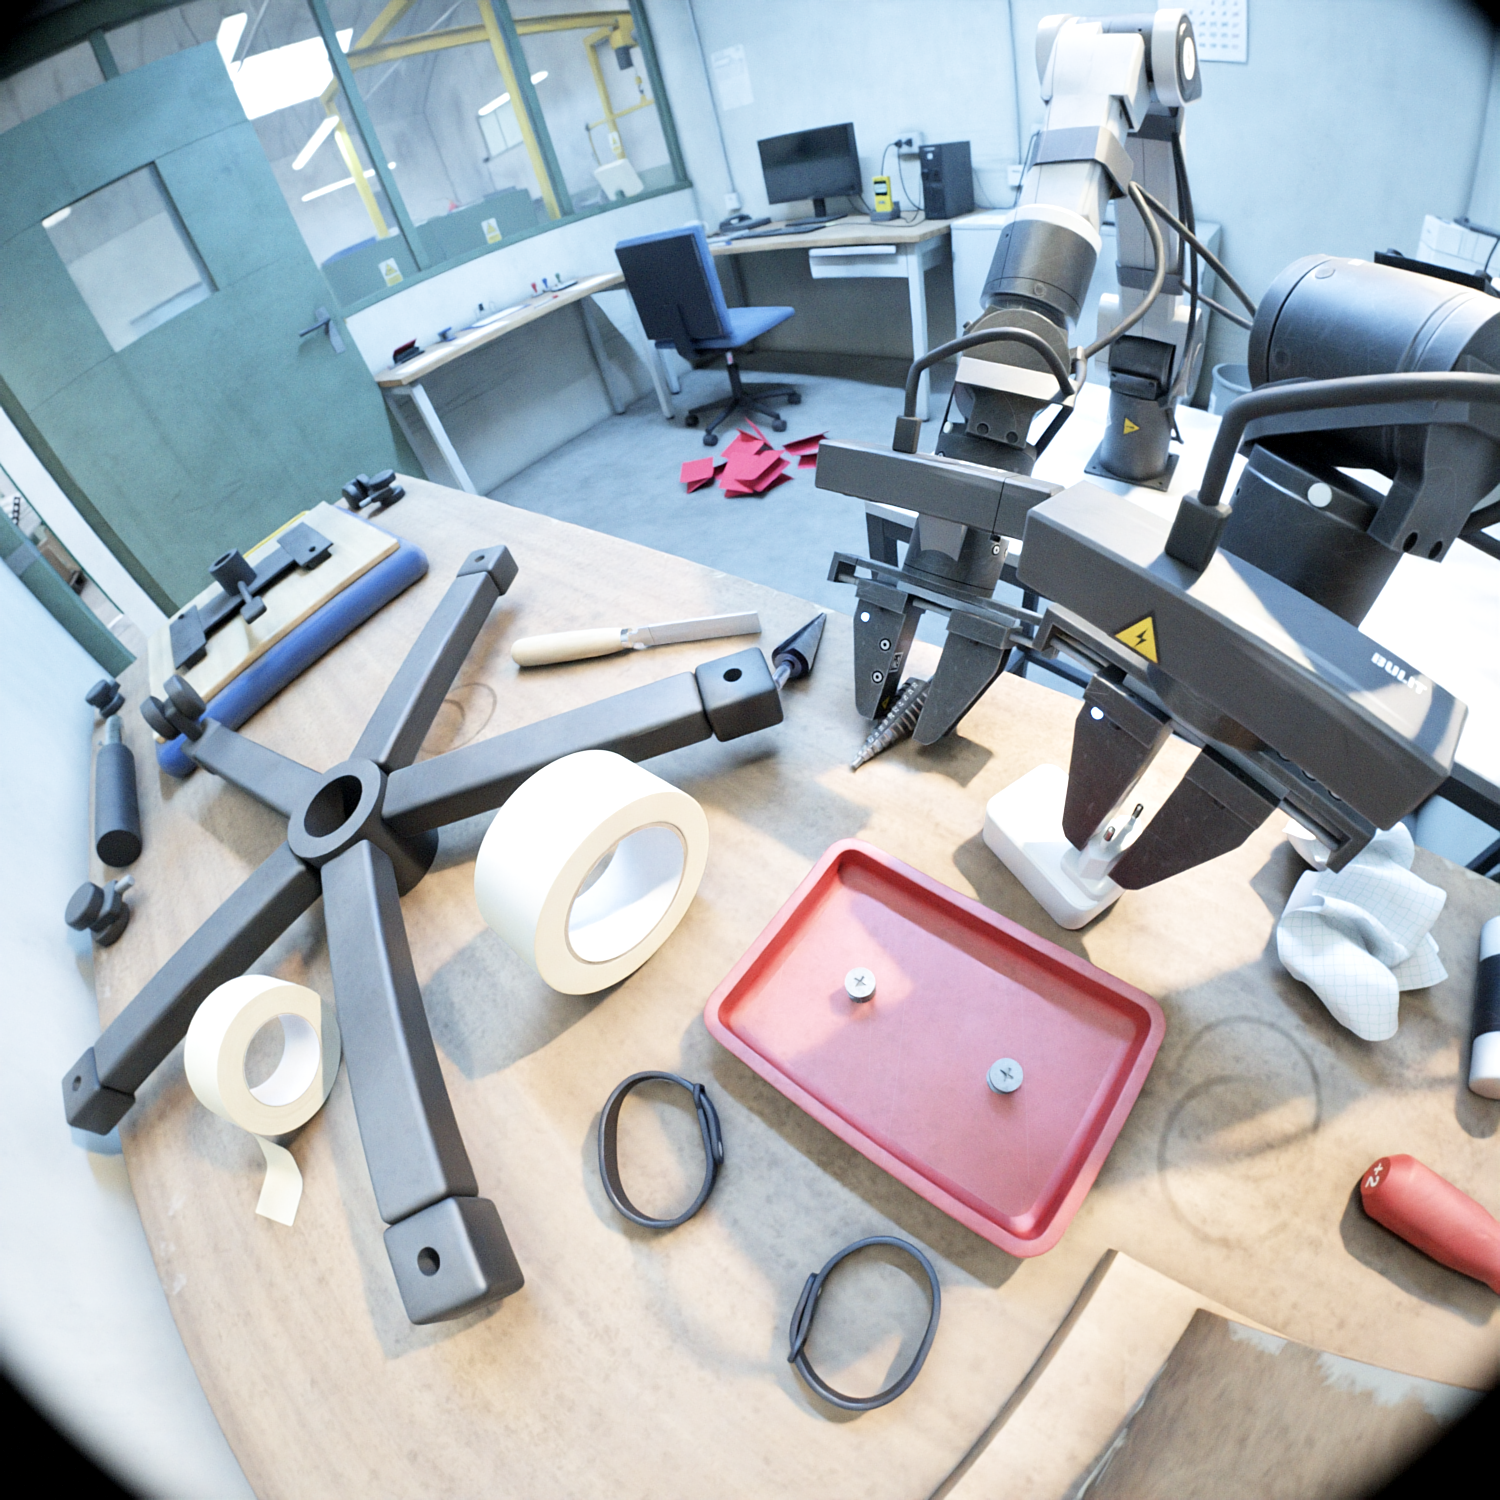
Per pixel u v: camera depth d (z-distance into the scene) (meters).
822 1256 0.211
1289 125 1.169
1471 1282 0.111
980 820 0.339
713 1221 0.229
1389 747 0.097
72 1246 0.178
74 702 0.707
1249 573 0.132
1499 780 0.260
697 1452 0.158
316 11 1.227
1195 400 2.086
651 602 0.547
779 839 0.359
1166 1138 0.209
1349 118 1.021
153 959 0.380
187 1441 0.131
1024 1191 0.209
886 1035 0.269
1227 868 0.282
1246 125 1.262
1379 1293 0.129
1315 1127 0.188
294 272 1.567
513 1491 0.146
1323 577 0.136
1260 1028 0.226
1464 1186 0.140
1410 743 0.093
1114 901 0.289
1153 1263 0.176
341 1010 0.262
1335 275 0.111
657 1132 0.260
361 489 0.935
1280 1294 0.148
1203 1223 0.180
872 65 1.853
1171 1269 0.172
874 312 2.781
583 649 0.496
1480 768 0.270
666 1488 0.147
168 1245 0.223
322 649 0.616
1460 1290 0.111
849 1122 0.243
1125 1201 0.197
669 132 2.561
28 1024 0.276
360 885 0.315
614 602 0.560
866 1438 0.155
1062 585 0.163
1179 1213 0.186
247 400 1.642
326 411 1.872
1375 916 0.213
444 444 2.074
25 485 1.181
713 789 0.394
